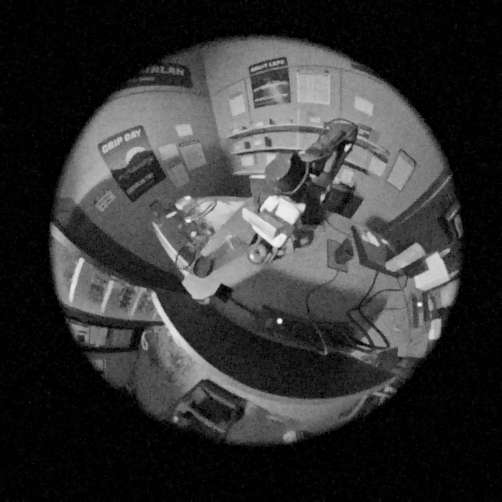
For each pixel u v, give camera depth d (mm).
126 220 388
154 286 456
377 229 932
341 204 947
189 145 710
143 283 354
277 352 88
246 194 1684
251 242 271
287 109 400
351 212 919
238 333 126
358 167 573
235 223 394
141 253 647
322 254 258
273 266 260
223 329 118
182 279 1159
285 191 159
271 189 281
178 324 64
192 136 642
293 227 184
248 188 1546
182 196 1079
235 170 1666
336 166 161
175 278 1019
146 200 577
